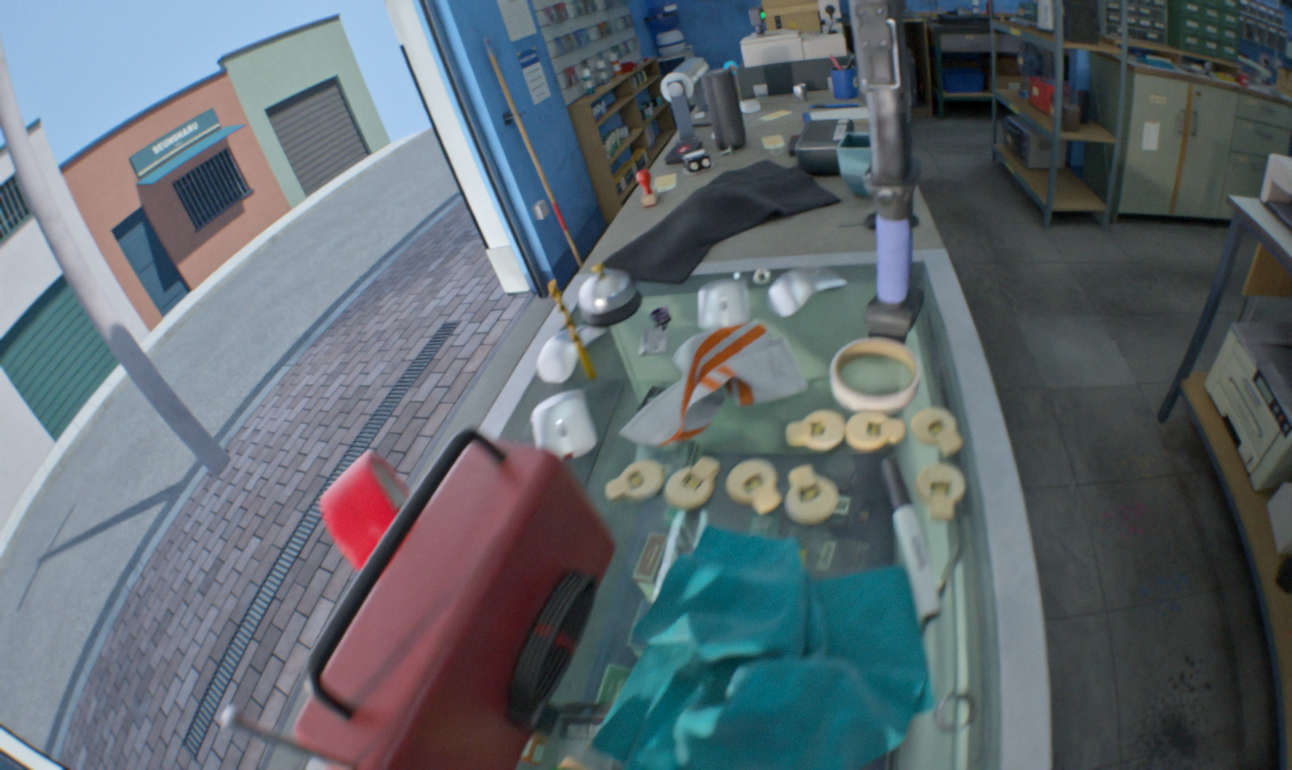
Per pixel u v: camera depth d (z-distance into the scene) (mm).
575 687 1130
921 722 411
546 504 304
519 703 255
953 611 317
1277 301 1230
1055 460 1234
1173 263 1656
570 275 2840
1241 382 789
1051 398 1400
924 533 500
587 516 349
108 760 786
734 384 482
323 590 1512
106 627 1422
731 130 1044
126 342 1704
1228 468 784
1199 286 1496
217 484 2194
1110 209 2018
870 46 323
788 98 1367
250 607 1480
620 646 730
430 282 3374
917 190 752
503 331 2567
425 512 301
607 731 285
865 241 667
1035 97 2086
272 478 2106
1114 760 585
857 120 1068
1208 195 1636
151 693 1129
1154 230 1871
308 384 2756
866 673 271
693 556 380
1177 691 612
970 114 3580
